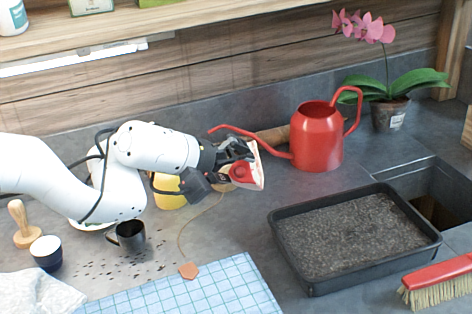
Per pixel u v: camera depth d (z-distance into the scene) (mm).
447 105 1519
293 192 1212
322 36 1344
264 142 1227
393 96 1382
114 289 991
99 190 790
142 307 947
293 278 983
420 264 983
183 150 823
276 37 1286
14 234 1151
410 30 1429
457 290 932
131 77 1201
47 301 948
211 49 1237
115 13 988
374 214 1070
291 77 1365
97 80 1173
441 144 1343
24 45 869
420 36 1454
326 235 1027
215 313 924
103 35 908
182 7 992
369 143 1371
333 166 1272
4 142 671
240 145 906
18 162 675
